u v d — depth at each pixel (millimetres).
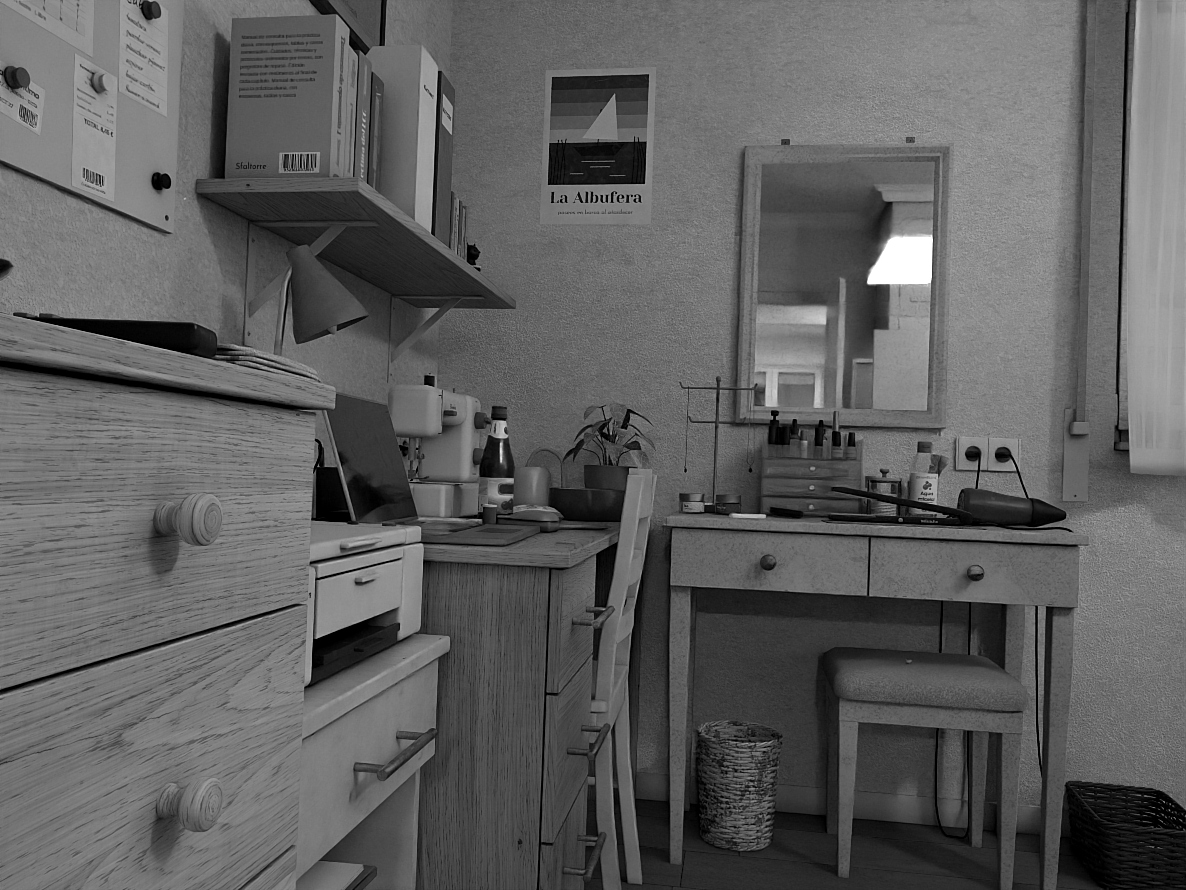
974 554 1976
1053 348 2366
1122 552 2330
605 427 2473
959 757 2376
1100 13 2369
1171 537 2314
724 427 2485
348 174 1495
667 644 2493
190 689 650
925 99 2428
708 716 2472
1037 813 2337
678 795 2083
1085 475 2342
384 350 2216
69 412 524
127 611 580
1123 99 2450
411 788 1282
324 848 949
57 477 516
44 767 514
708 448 2490
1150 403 2221
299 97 1439
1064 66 2379
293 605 815
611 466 2324
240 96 1453
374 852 1287
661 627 2496
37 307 1123
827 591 2019
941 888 2011
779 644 2449
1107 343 2348
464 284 2080
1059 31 2383
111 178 1229
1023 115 2391
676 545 2070
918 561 1992
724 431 2484
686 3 2528
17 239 1089
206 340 645
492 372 2583
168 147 1347
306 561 819
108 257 1245
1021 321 2379
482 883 1322
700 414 2495
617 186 2543
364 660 1124
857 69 2456
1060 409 2360
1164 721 2306
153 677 608
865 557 2009
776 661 2450
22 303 1100
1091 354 2353
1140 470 2198
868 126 2448
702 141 2512
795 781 2435
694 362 2501
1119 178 2353
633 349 2526
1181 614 2307
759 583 2041
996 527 2122
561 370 2554
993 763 2363
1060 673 1965
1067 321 2363
